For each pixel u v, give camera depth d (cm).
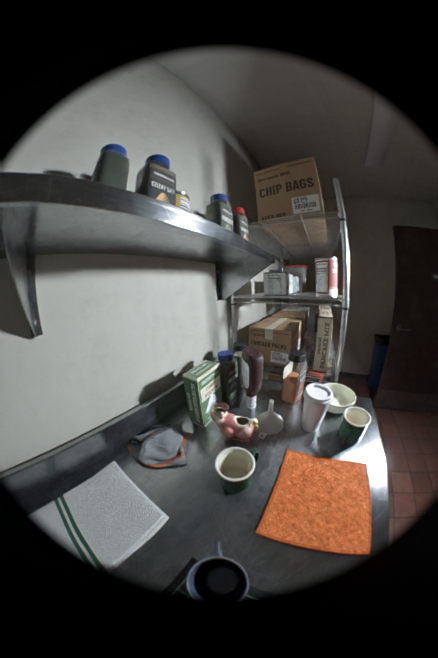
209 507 23.1
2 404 13.8
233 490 25.9
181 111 41.4
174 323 60.7
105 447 33.0
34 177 5.6
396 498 38.0
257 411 56.1
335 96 31.0
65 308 29.1
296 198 65.3
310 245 107.5
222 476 25.3
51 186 7.4
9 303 17.1
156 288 52.5
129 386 45.5
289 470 30.7
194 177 59.0
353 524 12.4
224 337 91.3
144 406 46.0
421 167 48.0
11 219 7.0
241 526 18.5
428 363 91.7
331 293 64.1
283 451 37.4
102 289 37.1
